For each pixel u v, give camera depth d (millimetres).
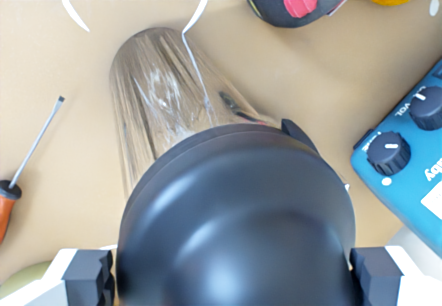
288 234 108
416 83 370
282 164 119
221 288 103
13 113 280
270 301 100
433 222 282
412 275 110
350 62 341
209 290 104
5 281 331
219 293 102
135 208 121
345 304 109
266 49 315
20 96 277
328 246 113
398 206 312
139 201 121
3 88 272
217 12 292
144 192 122
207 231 112
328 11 246
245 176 115
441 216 280
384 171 325
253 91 326
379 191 334
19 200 307
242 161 116
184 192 114
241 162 115
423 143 321
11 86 273
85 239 337
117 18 274
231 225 111
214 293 103
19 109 280
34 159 297
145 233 116
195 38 295
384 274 111
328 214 125
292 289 101
